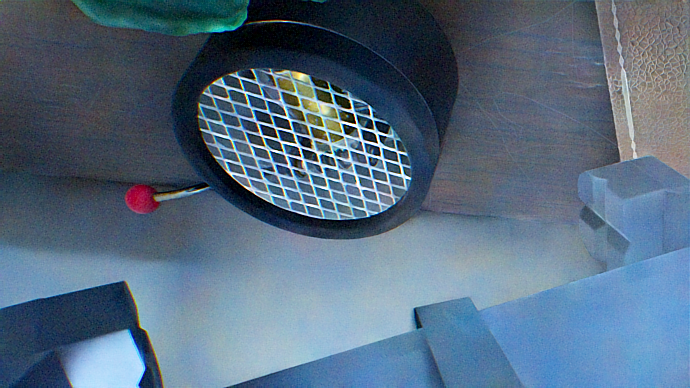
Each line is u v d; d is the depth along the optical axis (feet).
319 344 0.824
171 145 0.730
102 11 0.314
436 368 0.274
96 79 0.677
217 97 0.553
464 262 0.917
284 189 0.618
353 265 0.895
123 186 0.929
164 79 0.676
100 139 0.726
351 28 0.549
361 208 0.632
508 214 0.792
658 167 0.491
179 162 0.746
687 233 0.470
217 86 0.603
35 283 0.830
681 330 0.296
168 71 0.670
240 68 0.519
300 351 0.816
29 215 0.885
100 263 0.856
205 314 0.830
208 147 0.589
